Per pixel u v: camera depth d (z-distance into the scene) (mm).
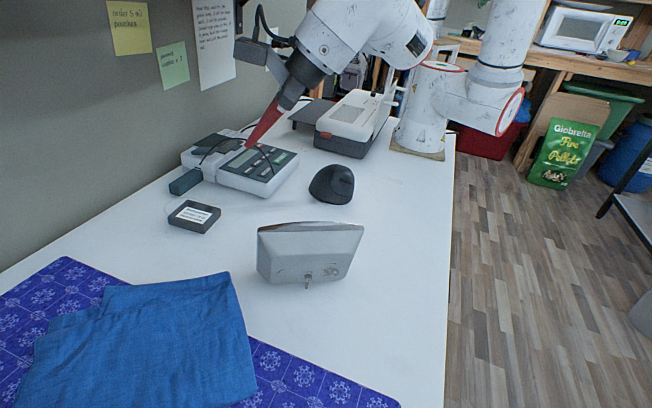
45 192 476
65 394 311
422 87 828
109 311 391
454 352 1415
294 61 422
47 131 455
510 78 693
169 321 382
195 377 326
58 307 399
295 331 415
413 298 481
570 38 2733
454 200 2465
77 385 317
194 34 663
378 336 422
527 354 1448
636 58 2697
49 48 428
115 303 398
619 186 2328
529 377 1360
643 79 2455
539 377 1365
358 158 825
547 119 2764
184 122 711
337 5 376
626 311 1731
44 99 440
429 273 528
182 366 338
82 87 483
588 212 2549
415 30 443
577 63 2545
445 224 645
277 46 946
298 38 404
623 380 1398
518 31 636
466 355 1410
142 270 466
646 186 2851
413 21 431
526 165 2942
